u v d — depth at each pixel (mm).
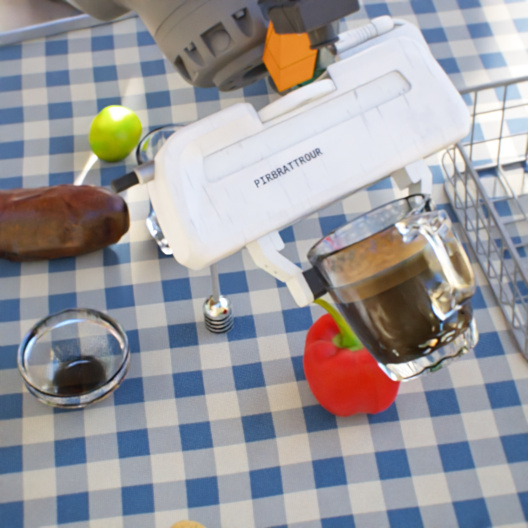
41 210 991
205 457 889
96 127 1071
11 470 889
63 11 1225
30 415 920
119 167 1096
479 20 1213
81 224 984
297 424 904
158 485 875
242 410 915
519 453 879
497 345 944
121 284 1003
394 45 687
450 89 691
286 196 649
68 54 1206
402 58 686
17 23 1215
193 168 636
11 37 1213
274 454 888
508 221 1025
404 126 678
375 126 673
